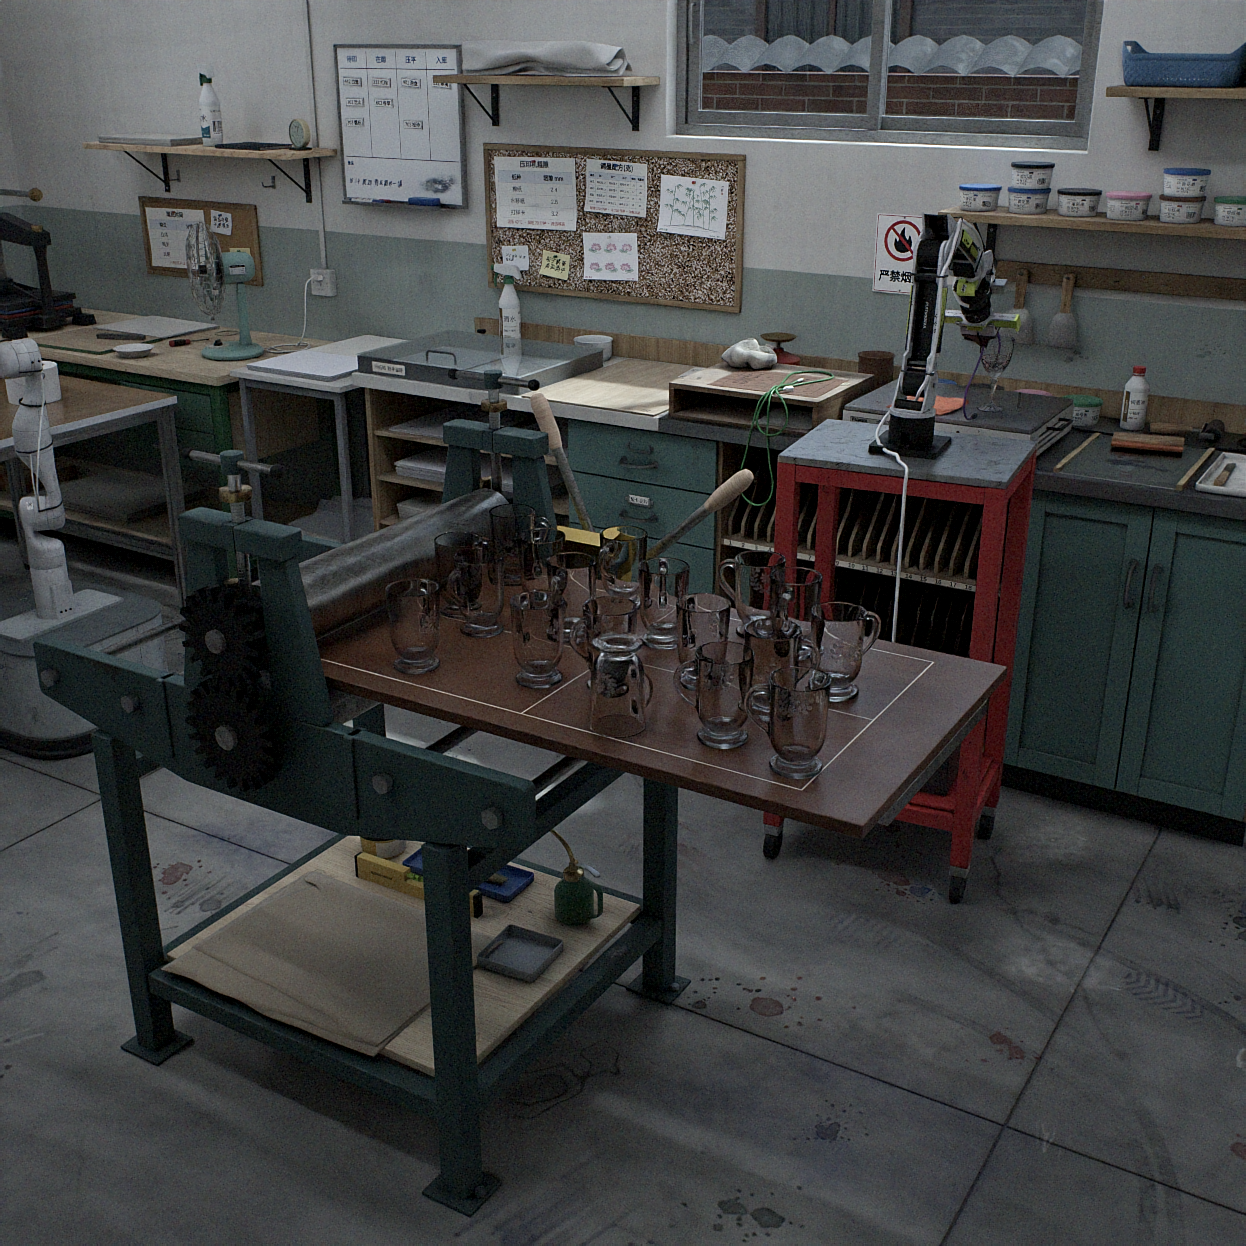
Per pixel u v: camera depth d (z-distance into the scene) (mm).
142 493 5422
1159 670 3351
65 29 5313
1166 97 3317
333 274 5010
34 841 3470
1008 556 3211
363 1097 2636
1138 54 3319
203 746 2299
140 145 4984
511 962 2675
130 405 4461
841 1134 2547
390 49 4591
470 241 4684
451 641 2377
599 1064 2720
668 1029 2815
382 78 4636
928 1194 2415
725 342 4325
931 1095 2640
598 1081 2676
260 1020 2553
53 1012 2865
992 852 3422
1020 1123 2572
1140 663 3360
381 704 3120
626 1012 2864
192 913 3187
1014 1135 2544
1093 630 3402
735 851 3427
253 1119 2582
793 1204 2395
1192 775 3390
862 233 4000
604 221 4390
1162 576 3270
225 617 2173
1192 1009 2872
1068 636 3438
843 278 4070
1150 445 3443
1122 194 3478
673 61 4166
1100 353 3772
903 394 3062
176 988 2642
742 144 4098
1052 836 3490
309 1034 2517
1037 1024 2829
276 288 5183
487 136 4525
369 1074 2424
